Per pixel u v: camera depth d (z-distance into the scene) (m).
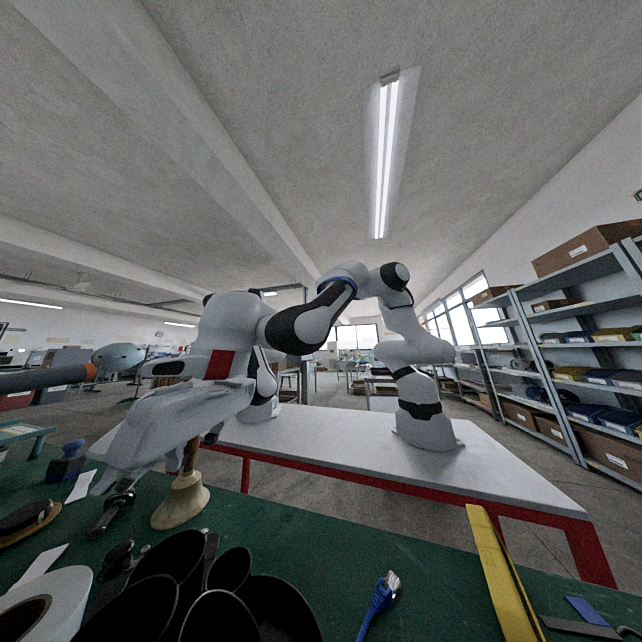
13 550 0.238
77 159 1.370
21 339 4.660
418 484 0.342
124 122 1.157
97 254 2.531
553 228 1.628
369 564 0.215
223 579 0.183
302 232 2.258
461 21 0.822
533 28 0.843
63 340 5.296
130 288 4.059
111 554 0.194
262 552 0.230
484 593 0.188
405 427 0.500
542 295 1.770
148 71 0.765
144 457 0.162
